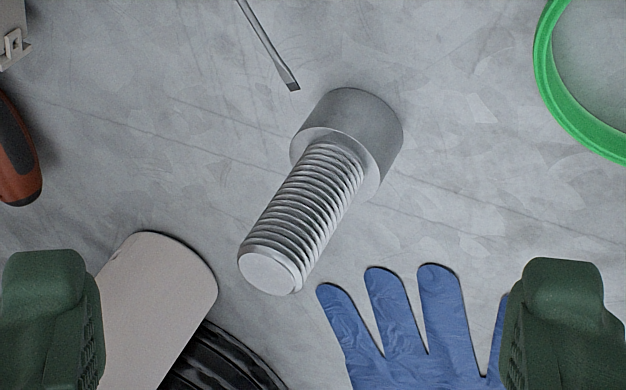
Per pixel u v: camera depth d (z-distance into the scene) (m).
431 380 0.323
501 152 0.228
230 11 0.236
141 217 0.338
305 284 0.319
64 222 0.371
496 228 0.251
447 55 0.213
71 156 0.329
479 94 0.218
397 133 0.236
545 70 0.191
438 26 0.208
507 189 0.237
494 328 0.284
